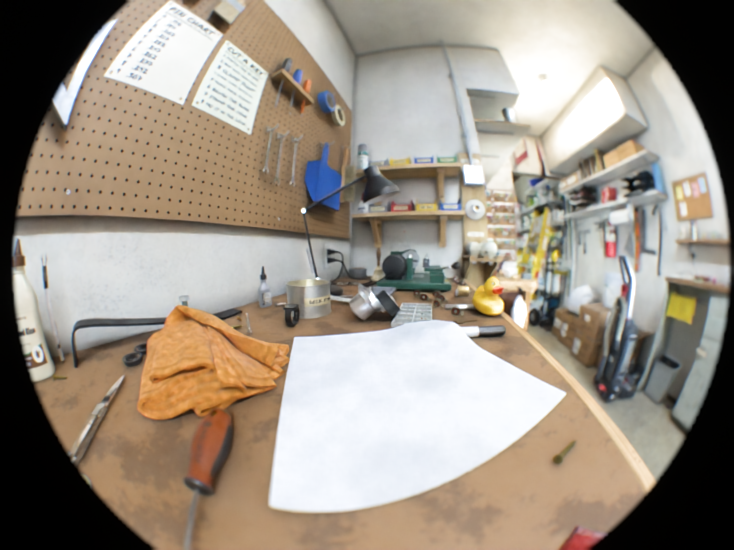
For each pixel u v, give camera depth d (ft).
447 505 0.169
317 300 1.348
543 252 7.232
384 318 1.346
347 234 3.670
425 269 2.294
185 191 0.914
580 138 3.527
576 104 2.979
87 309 0.289
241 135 1.282
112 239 0.476
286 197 2.000
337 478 0.251
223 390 0.413
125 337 0.520
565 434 0.225
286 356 0.785
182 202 0.906
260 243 1.764
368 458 0.312
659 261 1.511
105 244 0.430
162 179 0.726
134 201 0.566
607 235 3.702
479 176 3.042
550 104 3.878
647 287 2.004
